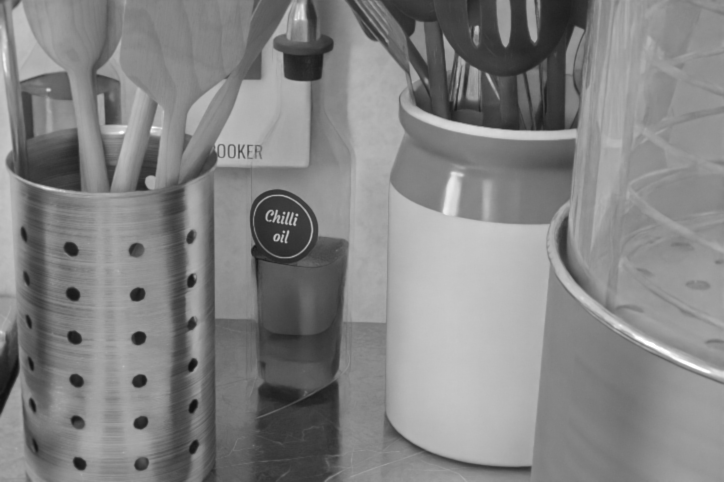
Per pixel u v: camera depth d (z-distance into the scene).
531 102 0.923
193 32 0.753
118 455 0.845
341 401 0.973
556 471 0.521
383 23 0.861
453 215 0.859
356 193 1.045
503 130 0.842
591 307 0.484
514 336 0.874
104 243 0.802
